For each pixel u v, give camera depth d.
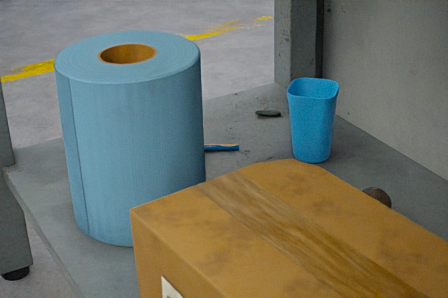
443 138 1.078
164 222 0.643
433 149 1.102
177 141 0.817
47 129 1.564
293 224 0.634
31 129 1.566
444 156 1.085
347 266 0.581
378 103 1.189
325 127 0.982
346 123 1.121
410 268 0.577
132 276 0.806
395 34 1.112
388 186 0.958
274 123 1.127
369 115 1.217
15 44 2.036
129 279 0.802
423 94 1.092
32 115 1.627
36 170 1.017
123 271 0.815
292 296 0.551
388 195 0.876
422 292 0.551
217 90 1.719
